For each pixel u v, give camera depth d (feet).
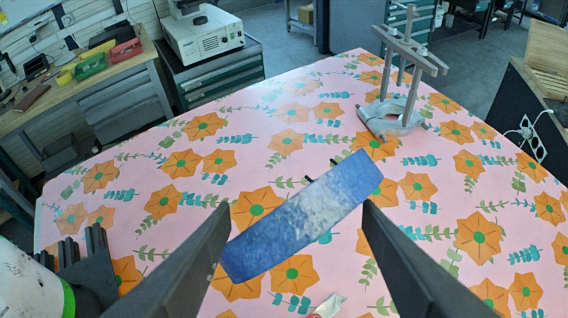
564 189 1.772
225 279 1.617
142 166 2.341
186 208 2.006
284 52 9.818
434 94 2.807
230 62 5.061
